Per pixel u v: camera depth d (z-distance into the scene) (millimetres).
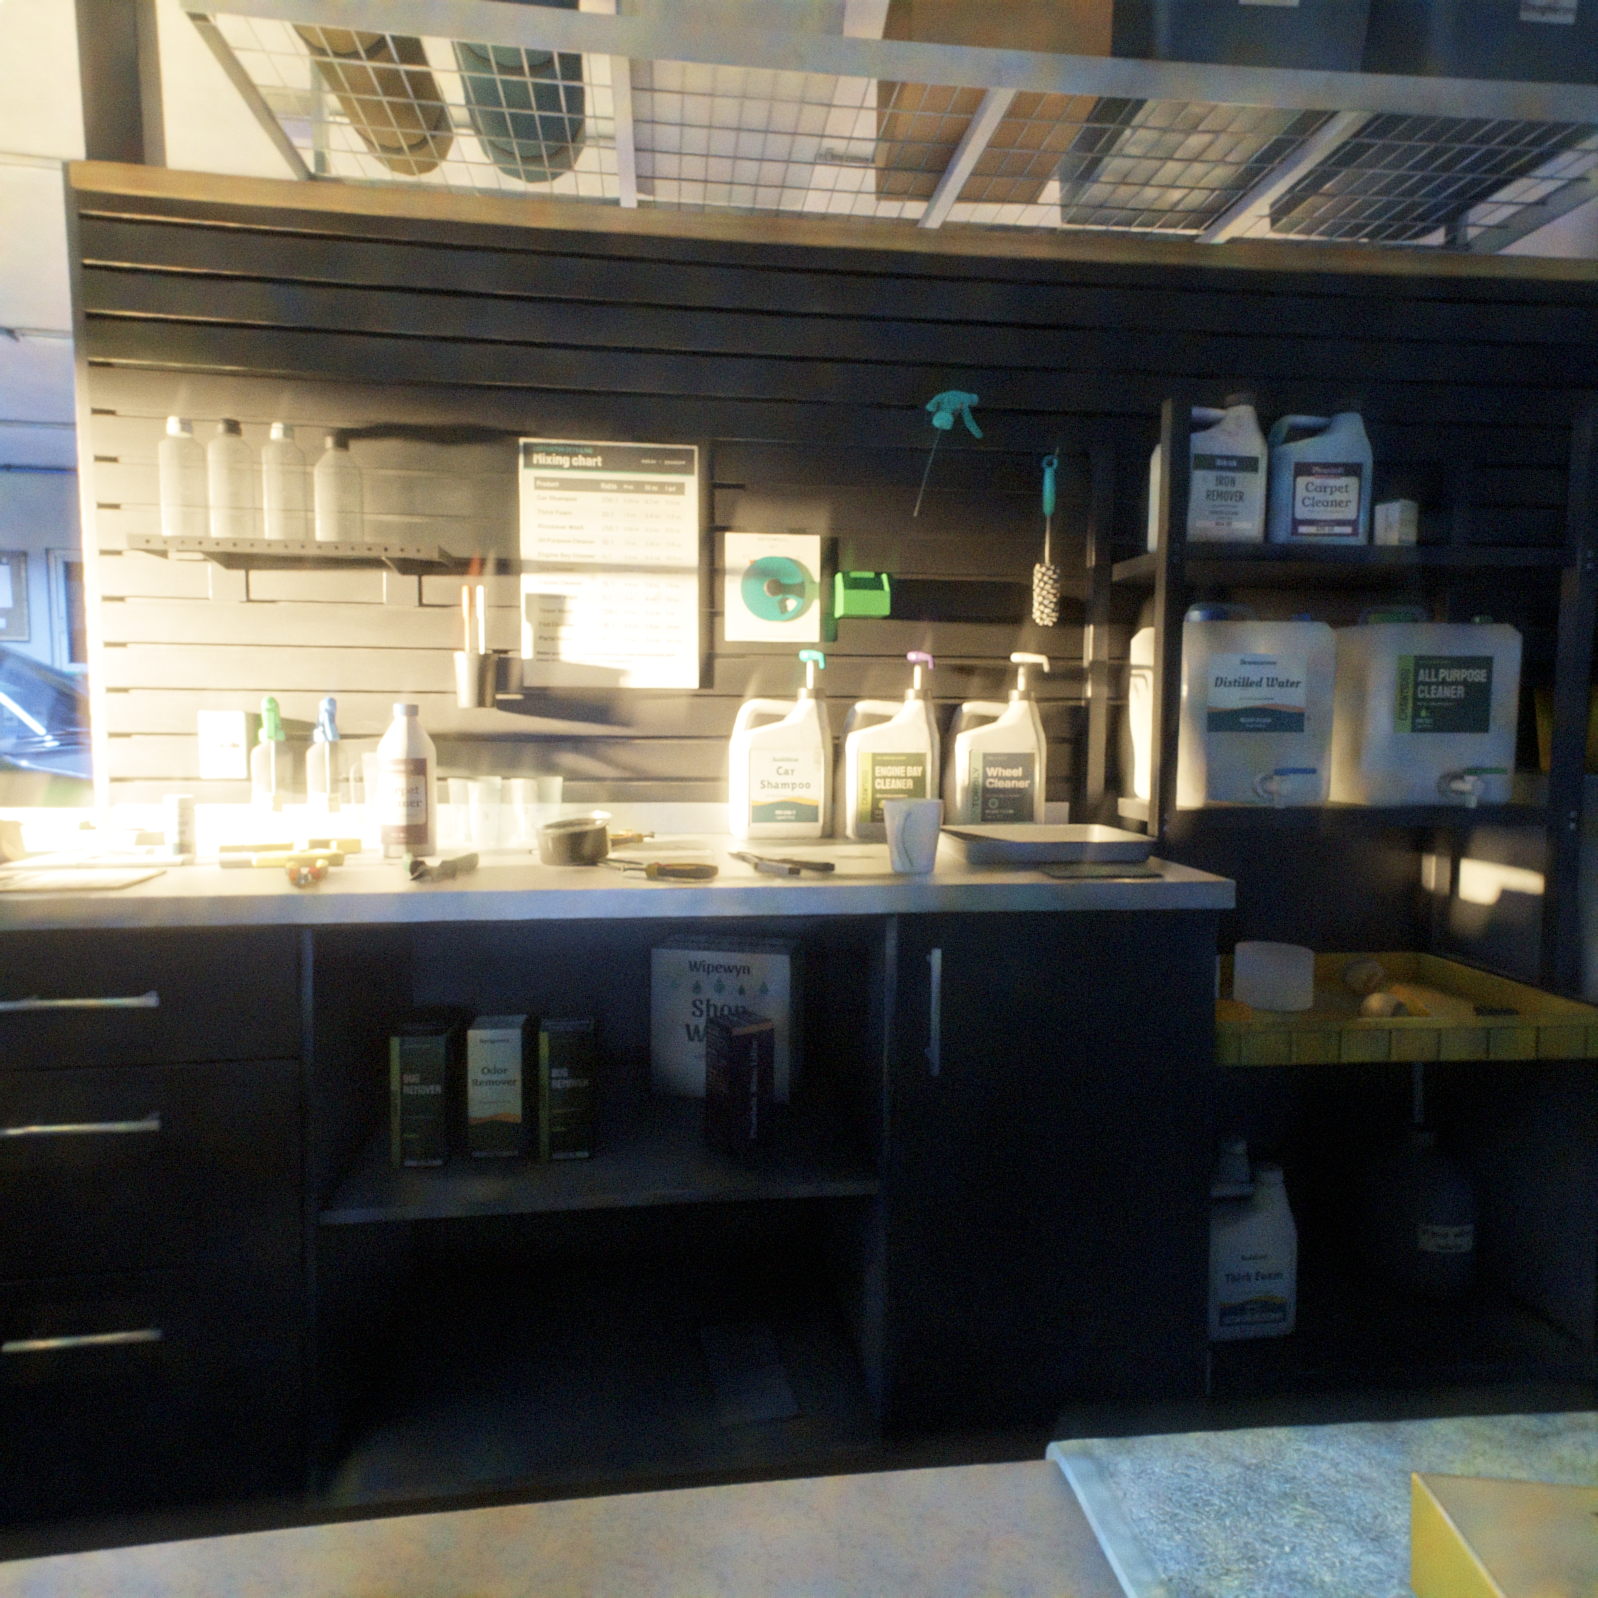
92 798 3690
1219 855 2194
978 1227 1547
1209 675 1854
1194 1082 1573
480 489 1965
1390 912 2250
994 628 2103
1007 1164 1546
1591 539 1874
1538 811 1904
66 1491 1416
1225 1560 298
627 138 1962
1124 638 2138
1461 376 2186
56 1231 1392
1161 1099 1569
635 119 1979
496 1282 2002
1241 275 2116
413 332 1934
